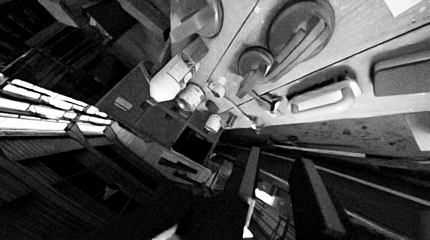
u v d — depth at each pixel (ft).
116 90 6.529
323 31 0.397
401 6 0.357
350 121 3.724
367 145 4.180
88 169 16.183
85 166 16.665
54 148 14.397
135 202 18.994
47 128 15.232
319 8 0.477
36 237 6.970
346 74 0.651
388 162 3.786
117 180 20.052
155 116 7.436
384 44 0.476
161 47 5.644
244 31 0.791
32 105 11.343
